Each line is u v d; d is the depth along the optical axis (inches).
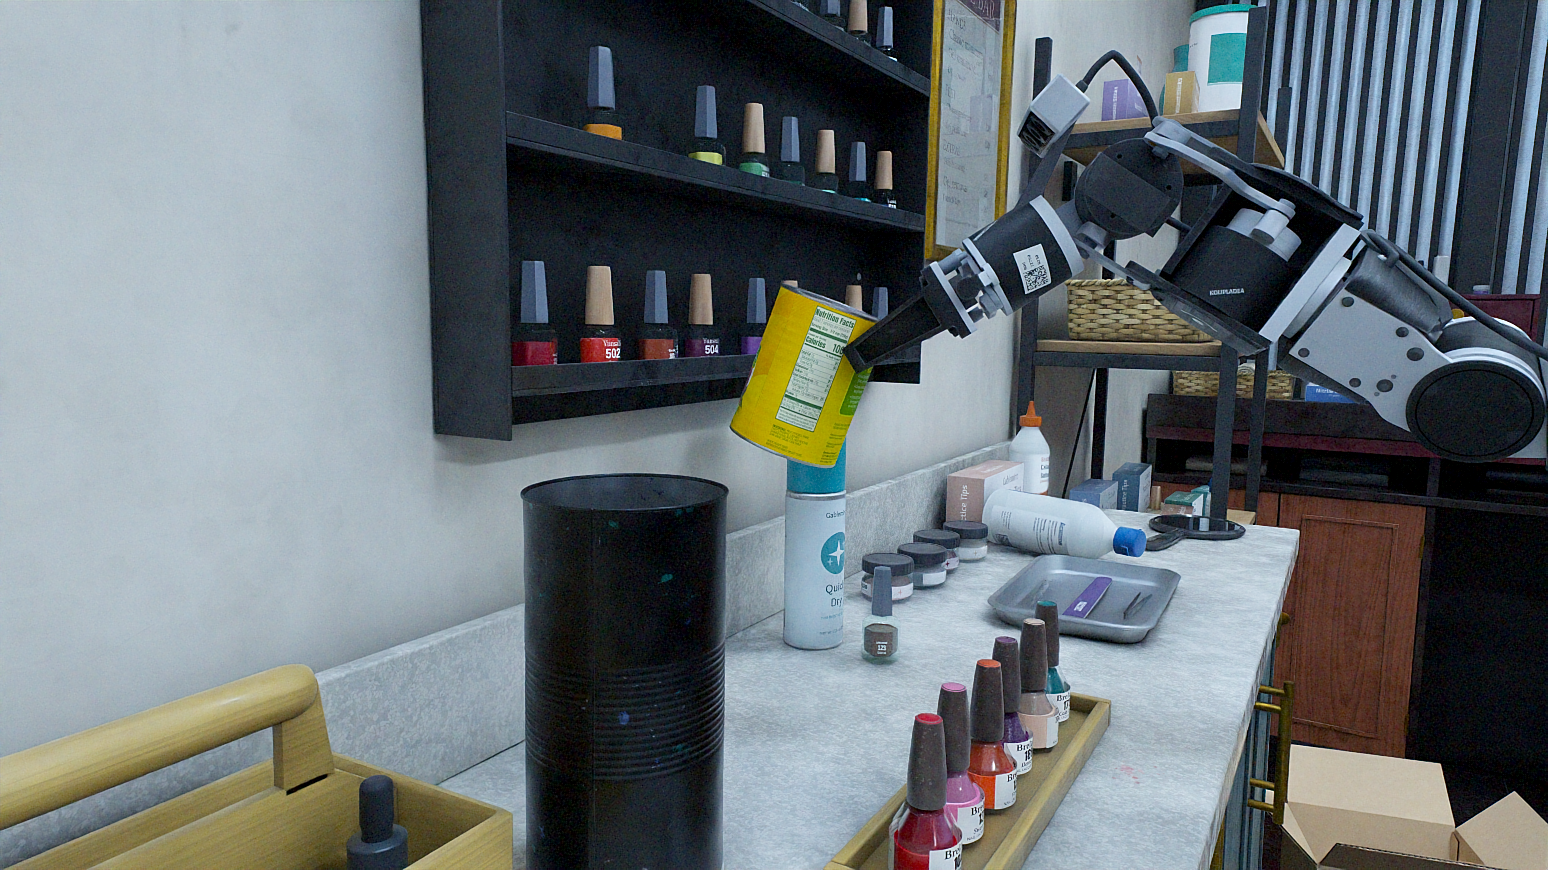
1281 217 21.76
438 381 23.87
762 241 36.23
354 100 21.73
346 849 17.29
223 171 19.42
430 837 17.84
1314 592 99.51
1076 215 25.35
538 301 24.67
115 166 17.81
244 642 20.48
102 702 18.29
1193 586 42.35
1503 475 95.13
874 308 42.86
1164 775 24.84
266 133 20.09
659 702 17.90
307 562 21.55
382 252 22.58
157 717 14.27
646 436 31.48
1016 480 53.62
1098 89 78.35
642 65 29.63
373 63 22.07
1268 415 98.58
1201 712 28.84
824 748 25.93
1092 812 22.91
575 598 17.56
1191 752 26.19
